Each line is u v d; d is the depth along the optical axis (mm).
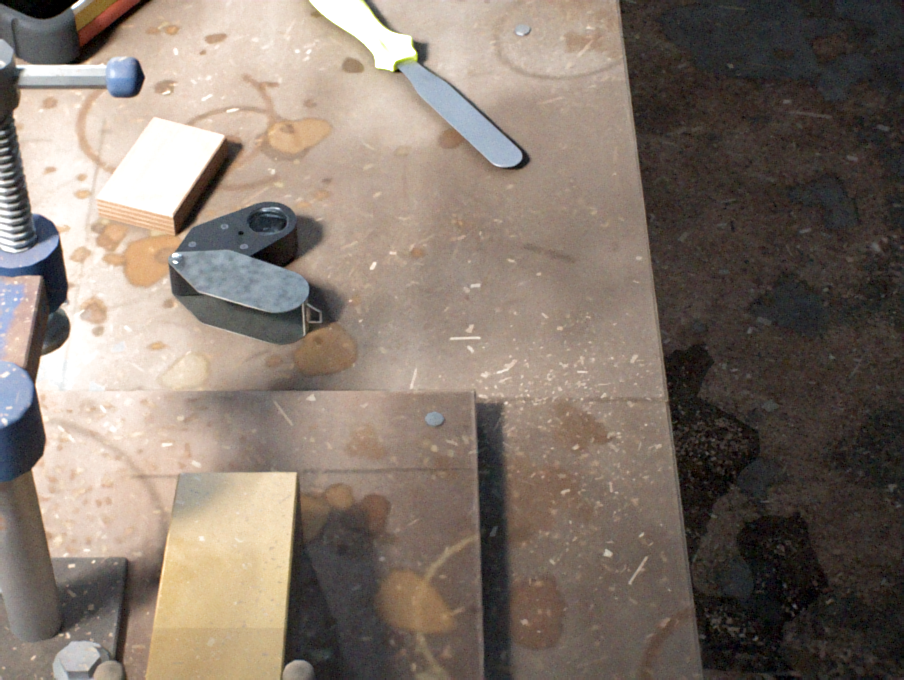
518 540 895
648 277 1019
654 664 847
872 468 1985
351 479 897
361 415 925
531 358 977
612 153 1090
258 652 751
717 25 2513
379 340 986
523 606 869
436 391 936
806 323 2131
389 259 1028
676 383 2067
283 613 768
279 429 919
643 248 1035
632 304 1005
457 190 1067
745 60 2462
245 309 1000
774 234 2233
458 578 857
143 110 1115
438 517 881
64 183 1070
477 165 1082
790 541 1917
